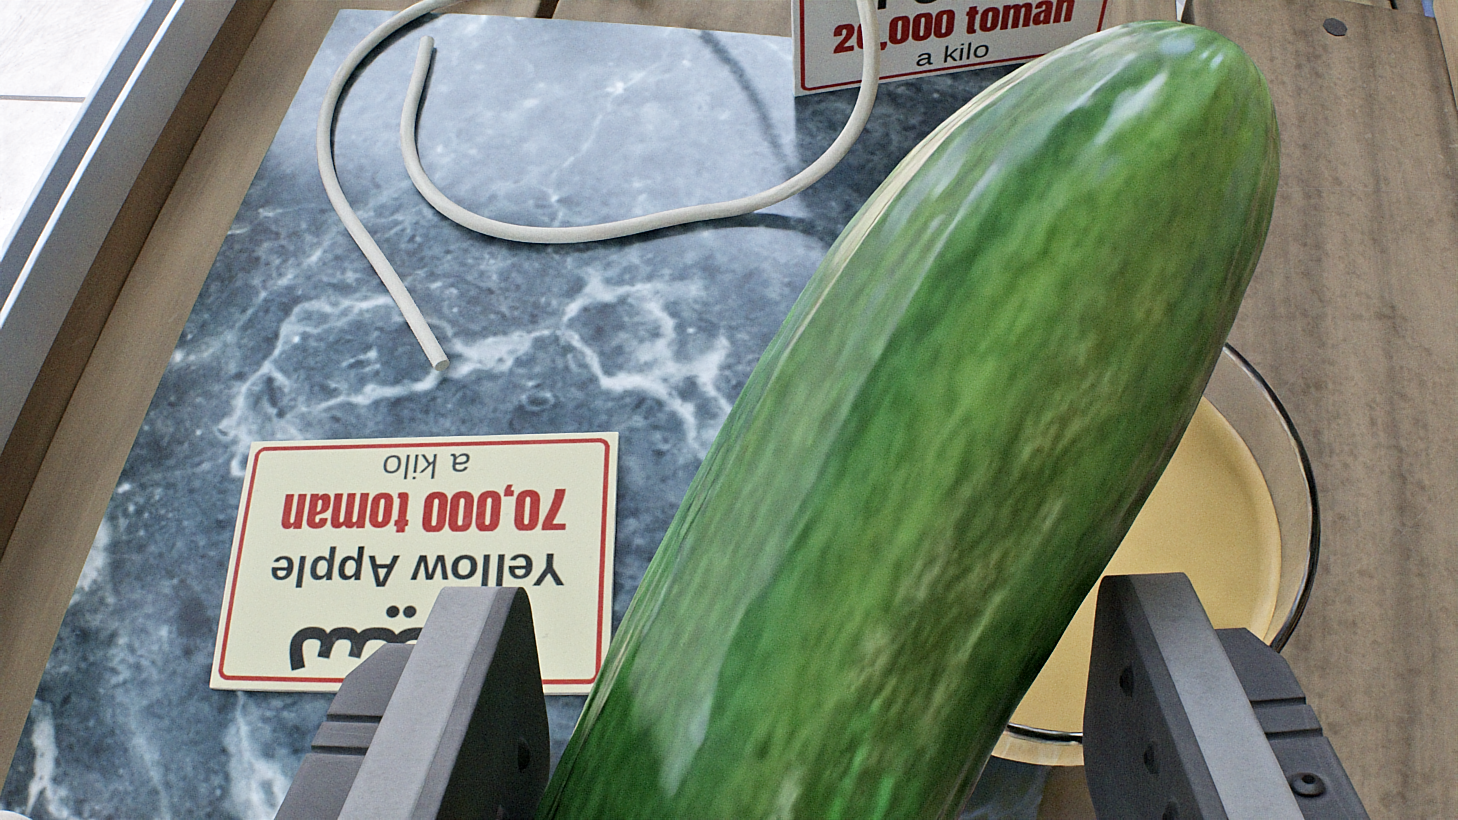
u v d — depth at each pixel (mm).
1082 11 379
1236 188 97
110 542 324
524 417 338
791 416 98
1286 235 359
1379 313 344
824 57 378
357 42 416
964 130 102
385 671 103
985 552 92
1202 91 98
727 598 96
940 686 93
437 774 85
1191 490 168
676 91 395
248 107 407
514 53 408
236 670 302
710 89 395
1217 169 96
